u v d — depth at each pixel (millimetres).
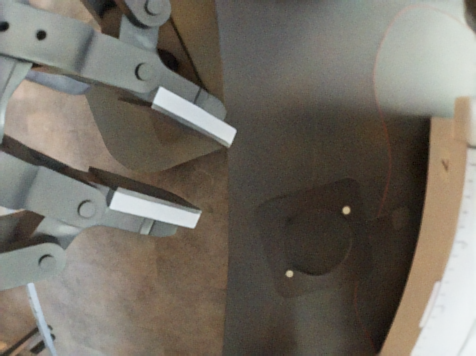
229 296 304
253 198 267
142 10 73
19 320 1955
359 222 225
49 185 78
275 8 209
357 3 174
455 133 120
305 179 242
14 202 69
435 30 144
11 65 63
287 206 252
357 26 182
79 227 87
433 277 144
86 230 1380
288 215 254
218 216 1090
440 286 129
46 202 79
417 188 193
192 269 1196
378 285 229
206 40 653
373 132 203
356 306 244
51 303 1683
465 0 114
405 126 187
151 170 810
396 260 215
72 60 65
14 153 70
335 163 226
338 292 250
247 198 270
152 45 84
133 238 1277
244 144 258
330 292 254
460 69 141
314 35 203
